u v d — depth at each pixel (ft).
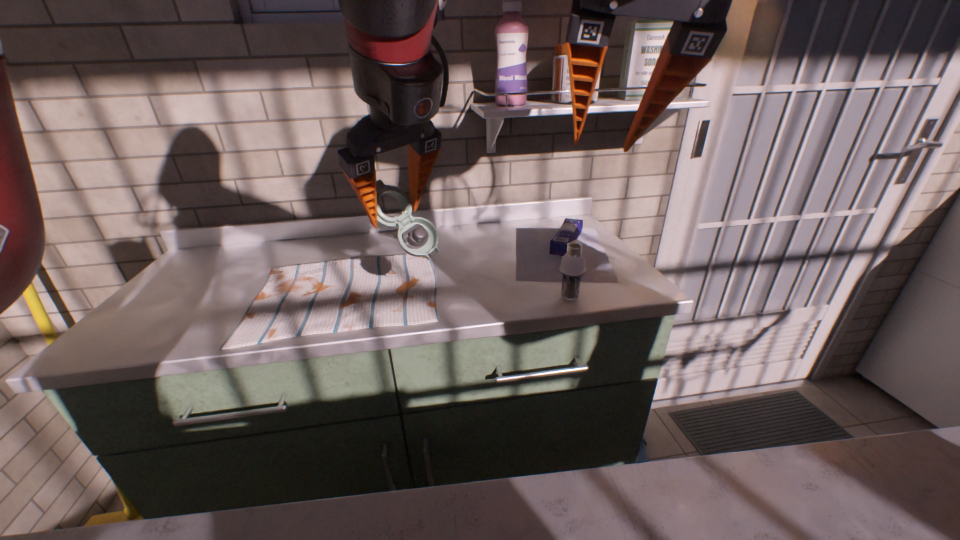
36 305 3.120
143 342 2.221
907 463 1.432
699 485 1.381
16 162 0.845
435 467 2.942
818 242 4.563
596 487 1.386
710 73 3.370
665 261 4.265
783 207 4.248
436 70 1.294
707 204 4.083
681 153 3.685
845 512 1.287
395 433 2.700
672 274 4.416
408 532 1.271
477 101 3.203
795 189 4.160
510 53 2.733
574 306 2.417
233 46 2.781
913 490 1.344
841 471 1.412
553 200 3.683
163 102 2.877
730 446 4.787
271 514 1.335
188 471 2.574
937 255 4.683
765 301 4.878
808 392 5.527
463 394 2.620
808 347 5.403
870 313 5.217
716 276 4.574
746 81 3.524
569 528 1.268
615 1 0.976
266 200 3.324
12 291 0.851
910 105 3.891
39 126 2.832
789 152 3.937
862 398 5.406
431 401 2.606
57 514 3.787
